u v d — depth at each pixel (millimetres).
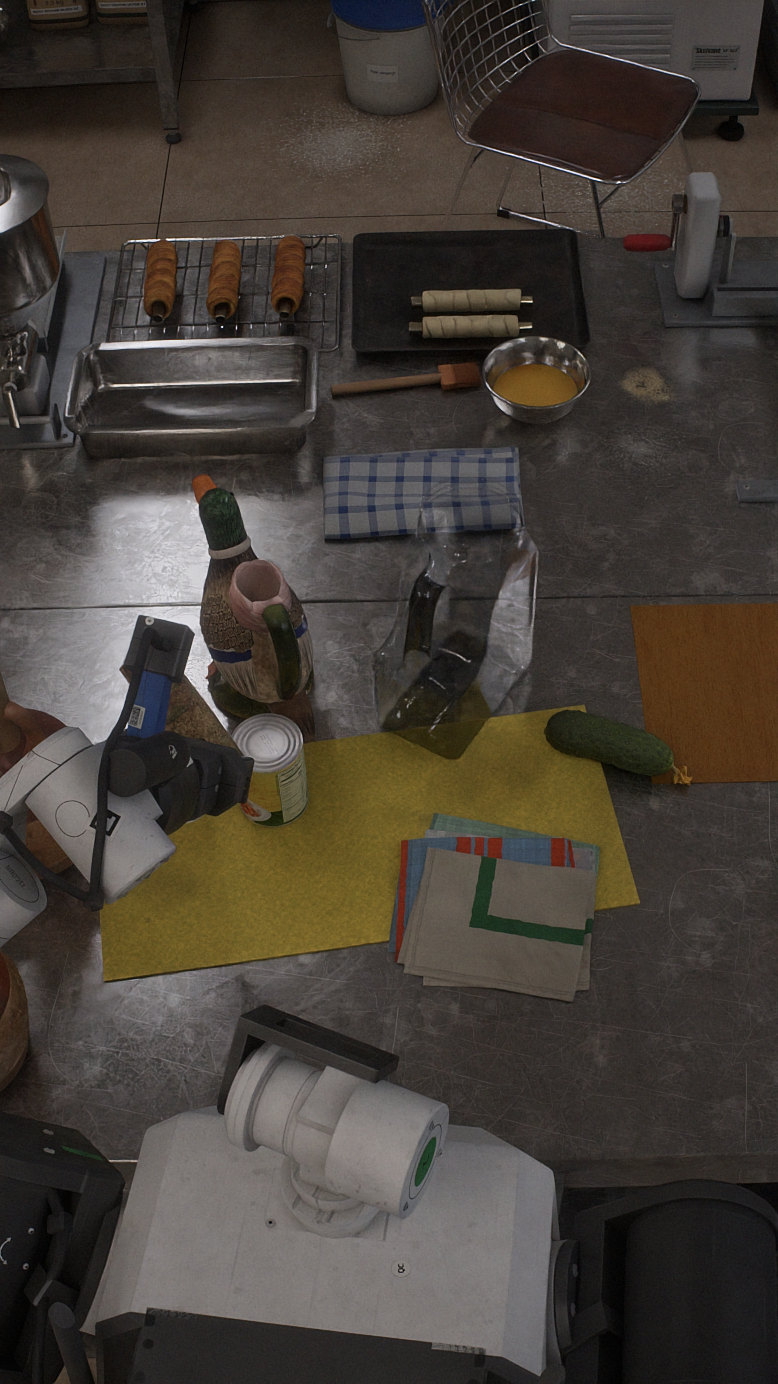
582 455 2120
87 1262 987
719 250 2374
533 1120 1575
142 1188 990
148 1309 918
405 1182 870
